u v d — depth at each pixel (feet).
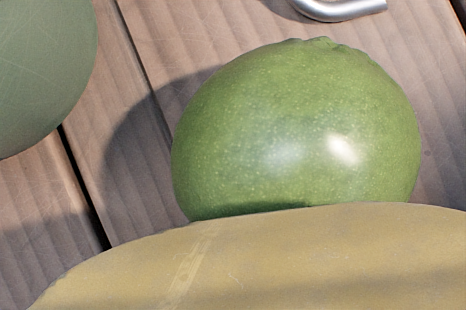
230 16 0.542
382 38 0.523
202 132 0.404
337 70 0.385
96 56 0.576
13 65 0.377
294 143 0.373
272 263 0.276
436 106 0.532
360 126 0.376
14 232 0.649
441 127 0.537
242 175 0.391
